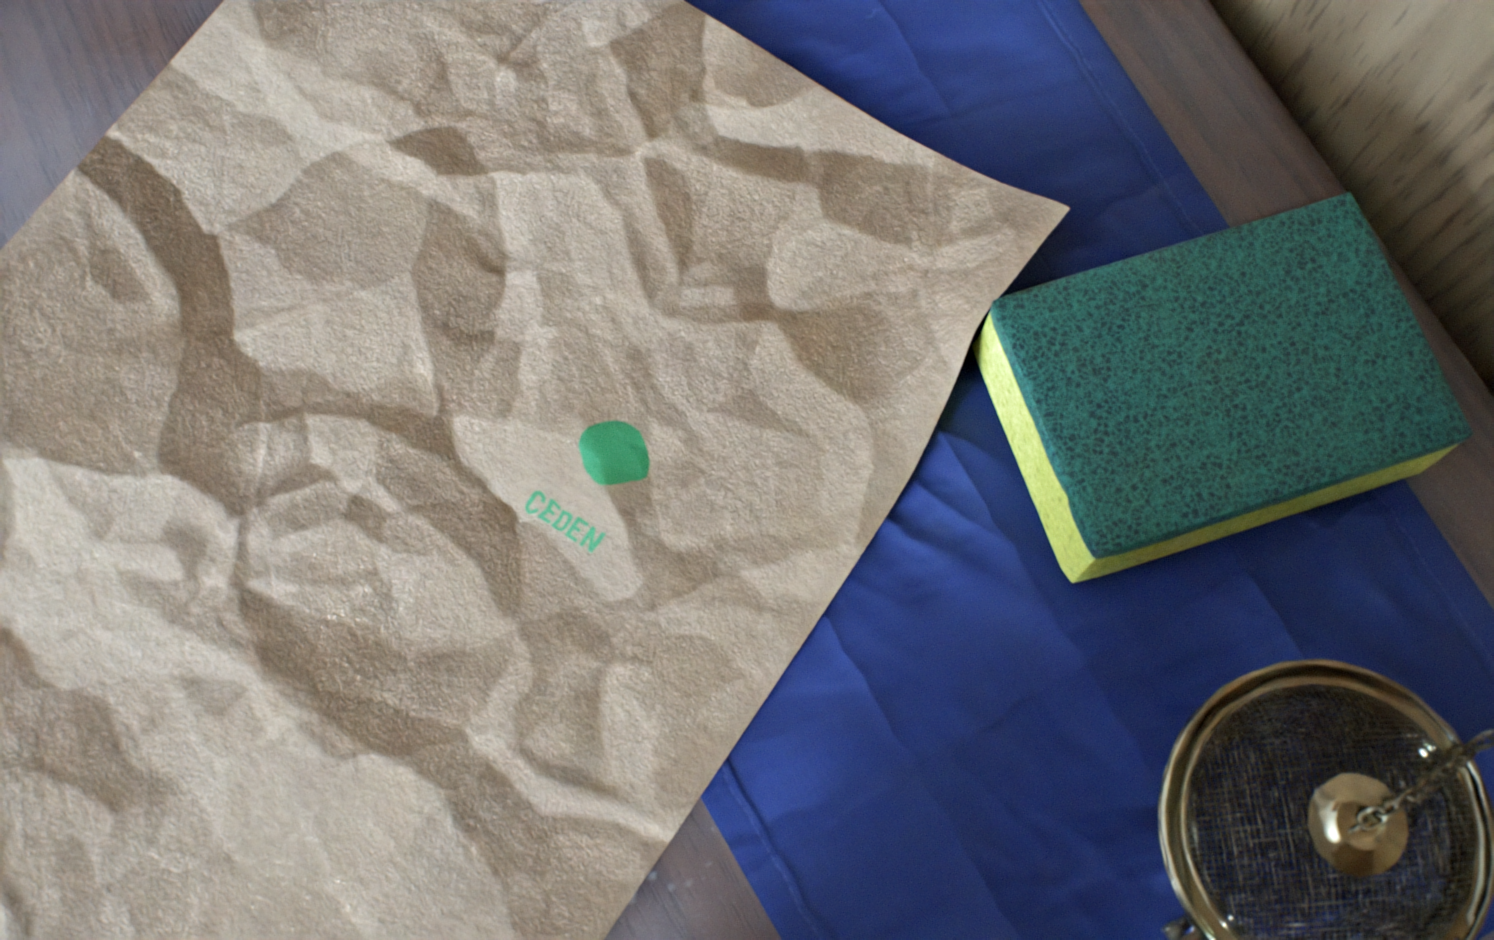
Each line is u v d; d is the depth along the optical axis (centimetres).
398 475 39.6
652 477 39.6
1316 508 39.8
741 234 41.5
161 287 41.0
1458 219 41.7
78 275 41.0
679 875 37.1
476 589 38.8
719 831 37.4
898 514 39.6
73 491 39.3
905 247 41.2
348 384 40.3
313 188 41.8
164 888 36.6
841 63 43.3
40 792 37.2
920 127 42.7
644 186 41.9
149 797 37.2
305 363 40.4
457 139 42.2
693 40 43.1
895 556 39.3
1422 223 43.1
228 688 38.0
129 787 37.3
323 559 39.0
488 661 38.3
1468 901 33.3
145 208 41.6
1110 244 41.8
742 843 37.2
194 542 39.0
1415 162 42.2
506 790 37.4
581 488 39.5
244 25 43.1
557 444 39.8
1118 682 38.4
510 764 37.5
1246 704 34.9
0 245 41.3
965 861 37.2
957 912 36.8
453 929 36.4
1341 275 38.2
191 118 42.3
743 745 37.9
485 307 40.9
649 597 38.7
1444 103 40.0
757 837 37.2
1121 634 38.8
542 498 39.4
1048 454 36.9
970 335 39.0
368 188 41.8
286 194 41.8
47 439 39.7
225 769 37.4
